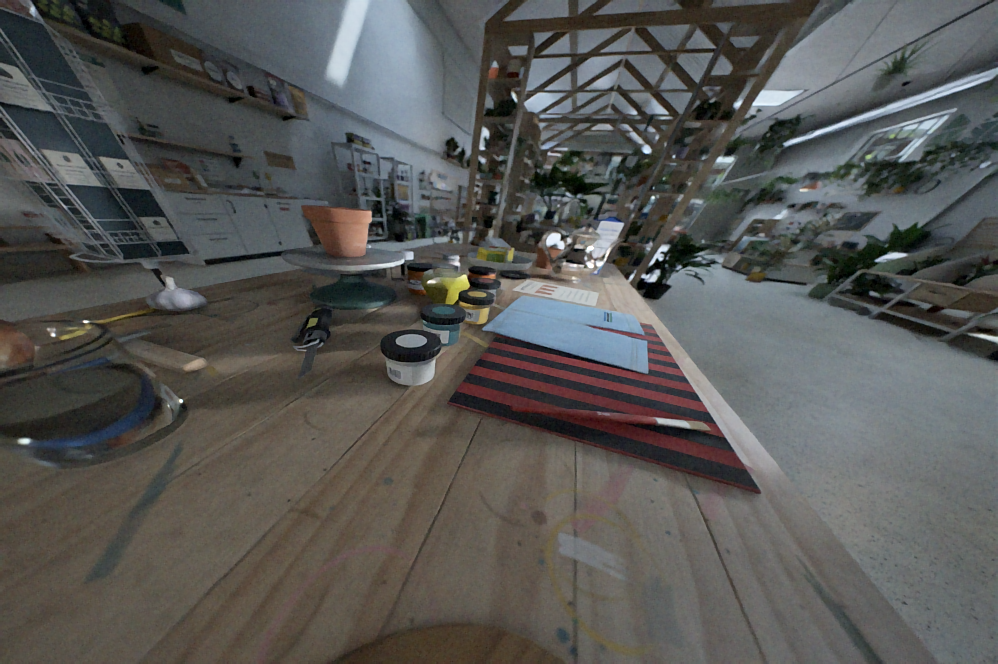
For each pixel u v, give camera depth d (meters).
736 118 2.242
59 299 1.747
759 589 0.150
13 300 1.678
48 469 0.176
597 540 0.166
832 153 8.225
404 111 5.212
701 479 0.213
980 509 0.909
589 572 0.151
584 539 0.166
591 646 0.125
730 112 2.390
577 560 0.155
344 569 0.142
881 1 4.087
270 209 3.084
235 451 0.200
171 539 0.147
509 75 2.511
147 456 0.190
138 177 1.092
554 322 0.484
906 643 0.135
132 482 0.173
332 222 0.391
